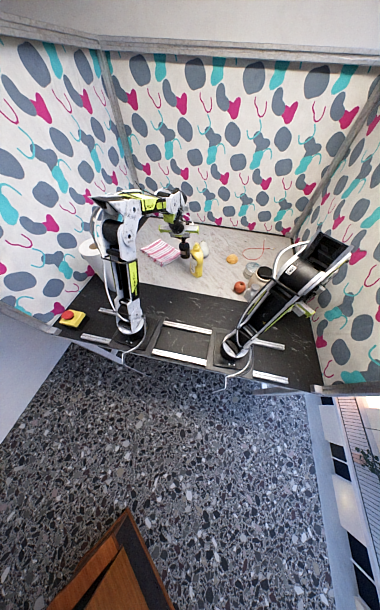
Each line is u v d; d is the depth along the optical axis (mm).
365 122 629
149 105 728
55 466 934
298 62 568
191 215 1128
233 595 724
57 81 521
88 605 512
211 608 705
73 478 910
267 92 634
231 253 974
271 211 999
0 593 706
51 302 643
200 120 735
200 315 719
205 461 970
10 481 894
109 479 913
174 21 600
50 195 565
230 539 811
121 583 590
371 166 558
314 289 493
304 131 699
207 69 618
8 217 469
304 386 570
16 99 439
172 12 586
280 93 630
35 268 564
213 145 797
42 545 780
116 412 1090
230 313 731
